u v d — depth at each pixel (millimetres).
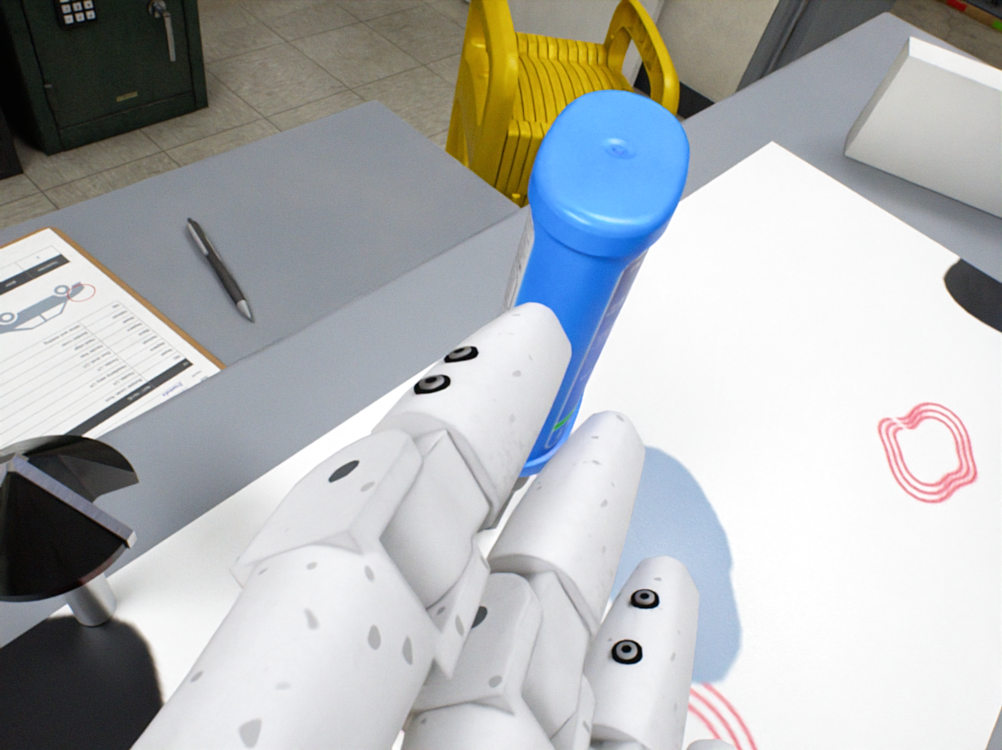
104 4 1659
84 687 149
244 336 630
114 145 1862
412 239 751
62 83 1702
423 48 2477
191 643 158
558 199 98
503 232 267
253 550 54
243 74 2172
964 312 291
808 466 224
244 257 688
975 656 194
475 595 59
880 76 423
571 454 90
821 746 171
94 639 155
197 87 1969
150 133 1920
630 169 106
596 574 78
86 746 142
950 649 194
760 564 199
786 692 177
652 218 99
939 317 285
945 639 195
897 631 194
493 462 67
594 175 103
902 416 246
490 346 76
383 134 855
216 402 198
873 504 220
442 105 2279
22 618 156
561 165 103
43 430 535
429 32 2554
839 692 180
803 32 2281
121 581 163
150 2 1728
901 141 340
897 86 326
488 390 70
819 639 188
